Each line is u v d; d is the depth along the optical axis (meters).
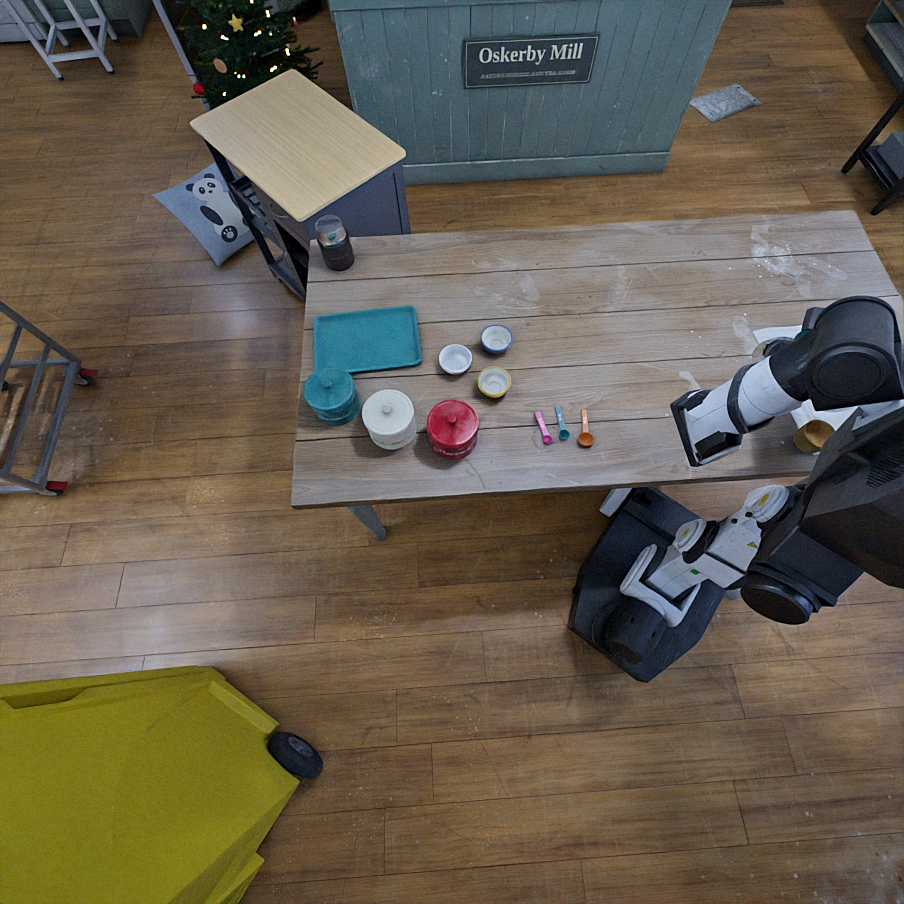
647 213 2.650
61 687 1.069
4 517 1.987
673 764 1.633
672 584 1.531
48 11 3.124
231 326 2.363
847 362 0.613
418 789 1.609
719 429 0.824
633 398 1.285
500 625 1.811
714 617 1.819
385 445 1.210
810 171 2.775
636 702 1.708
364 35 2.078
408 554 1.918
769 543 0.894
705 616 1.661
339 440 1.241
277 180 1.580
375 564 1.903
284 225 1.713
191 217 2.410
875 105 3.007
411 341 1.360
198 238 2.448
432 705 1.707
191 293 2.446
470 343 1.358
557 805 1.590
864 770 1.624
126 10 3.188
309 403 1.177
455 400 1.177
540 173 2.734
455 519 1.974
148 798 0.973
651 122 2.517
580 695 1.717
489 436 1.244
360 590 1.864
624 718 1.688
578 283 1.441
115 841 0.826
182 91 3.099
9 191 2.745
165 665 1.763
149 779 1.028
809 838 1.551
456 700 1.713
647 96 2.393
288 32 2.427
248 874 1.320
